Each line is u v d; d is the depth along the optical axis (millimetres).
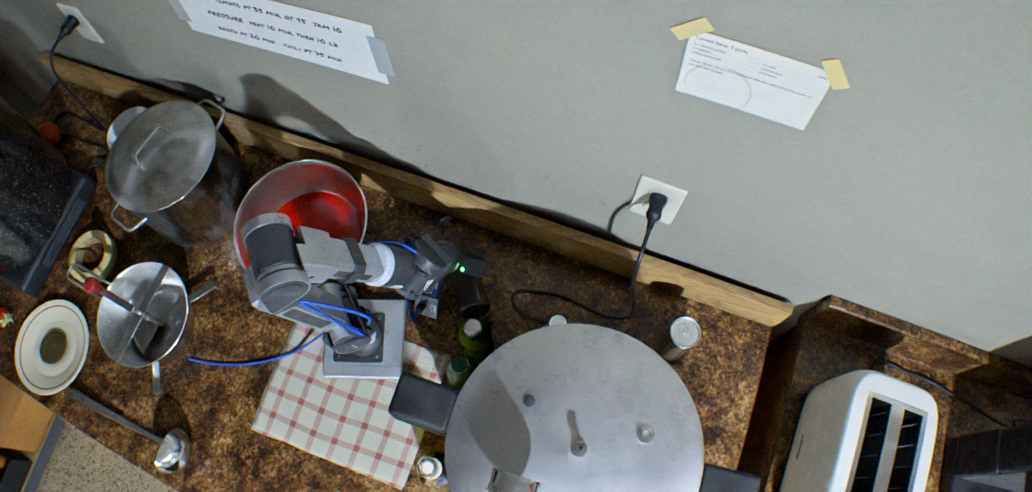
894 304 914
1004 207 607
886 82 534
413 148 1049
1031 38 414
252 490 971
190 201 1013
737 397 1050
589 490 700
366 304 1089
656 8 573
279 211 1136
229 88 1093
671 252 1052
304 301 757
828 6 488
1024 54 431
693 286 1061
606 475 707
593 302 1116
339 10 755
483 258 1023
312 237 707
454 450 739
